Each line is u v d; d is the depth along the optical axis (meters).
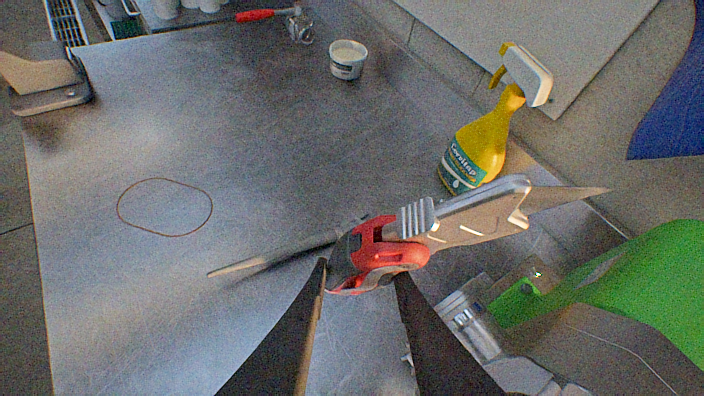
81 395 0.360
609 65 0.421
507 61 0.430
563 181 0.522
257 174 0.575
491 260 0.530
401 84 0.759
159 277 0.447
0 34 0.561
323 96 0.732
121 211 0.499
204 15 0.878
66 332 0.394
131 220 0.492
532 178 0.561
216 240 0.490
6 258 1.276
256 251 0.488
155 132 0.605
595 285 0.276
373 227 0.122
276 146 0.622
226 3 0.933
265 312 0.437
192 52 0.770
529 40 0.482
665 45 0.369
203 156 0.585
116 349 0.390
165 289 0.438
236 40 0.824
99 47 0.737
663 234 0.288
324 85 0.757
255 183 0.563
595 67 0.425
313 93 0.734
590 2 0.402
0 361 1.078
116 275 0.441
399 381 0.407
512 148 0.571
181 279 0.449
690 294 0.234
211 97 0.683
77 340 0.390
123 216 0.495
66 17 2.316
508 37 0.508
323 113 0.697
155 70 0.713
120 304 0.420
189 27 0.850
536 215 0.584
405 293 0.135
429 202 0.100
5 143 1.601
